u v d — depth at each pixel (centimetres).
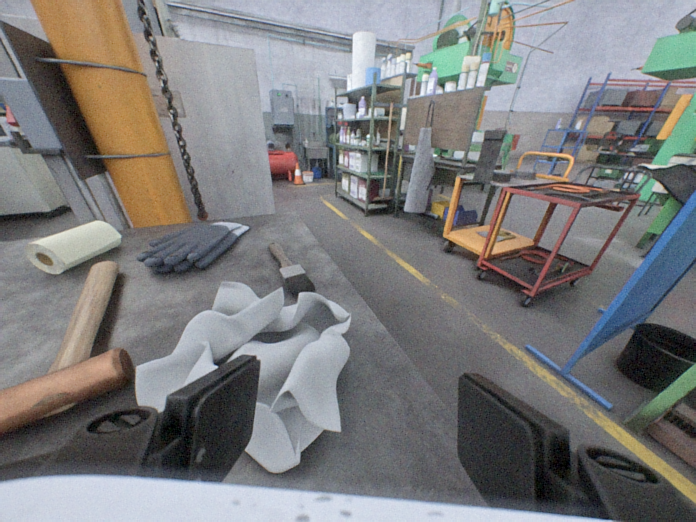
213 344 24.7
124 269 45.2
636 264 239.7
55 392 21.1
